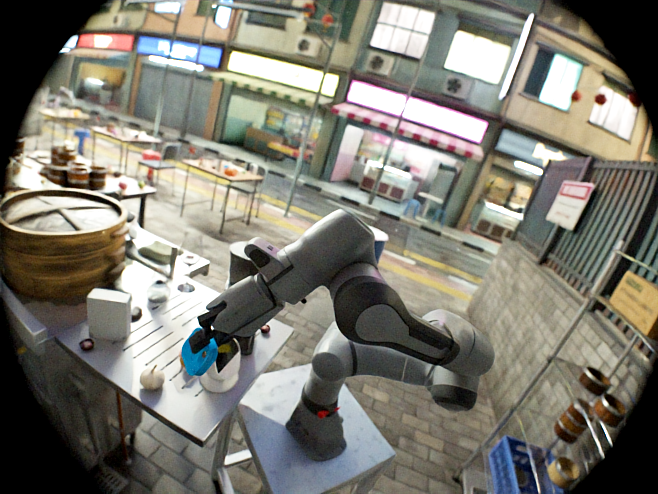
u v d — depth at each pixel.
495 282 3.297
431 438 1.810
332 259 0.451
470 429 1.968
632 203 1.643
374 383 2.147
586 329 1.566
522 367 2.083
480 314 3.366
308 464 0.821
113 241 0.929
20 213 0.772
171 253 1.089
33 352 0.678
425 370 0.736
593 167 2.226
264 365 0.877
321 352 0.756
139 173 4.843
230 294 0.464
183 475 1.185
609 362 1.285
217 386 0.734
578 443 1.174
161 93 5.350
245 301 0.453
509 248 3.265
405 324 0.427
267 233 4.281
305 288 0.463
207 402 0.700
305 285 0.459
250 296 0.454
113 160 5.316
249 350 0.895
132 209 3.585
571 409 1.184
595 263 1.851
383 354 0.774
